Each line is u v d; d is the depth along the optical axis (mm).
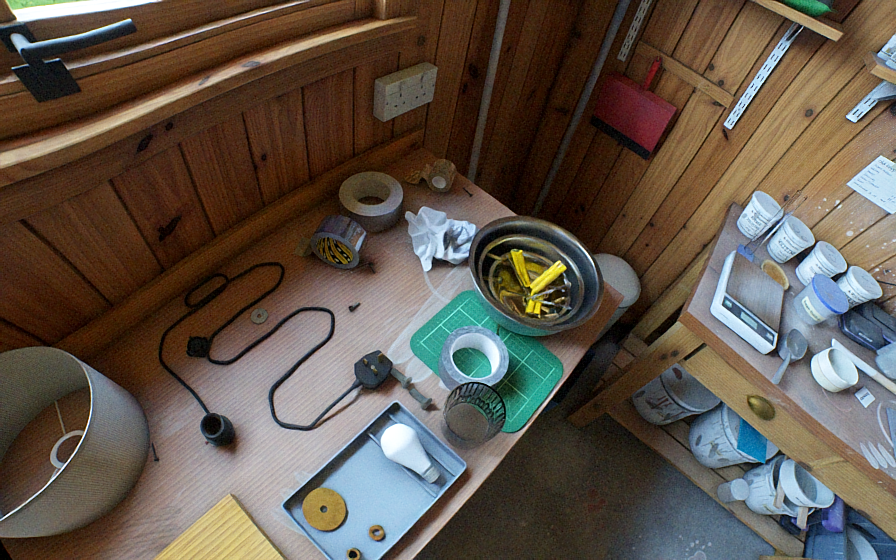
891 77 625
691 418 1487
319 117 698
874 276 967
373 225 801
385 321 708
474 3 795
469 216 890
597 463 1456
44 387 469
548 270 769
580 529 1294
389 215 800
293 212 783
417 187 915
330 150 780
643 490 1409
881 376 831
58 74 341
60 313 477
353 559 455
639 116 1211
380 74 744
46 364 443
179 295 650
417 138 961
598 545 1264
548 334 686
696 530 1328
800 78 858
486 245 770
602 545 1265
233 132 568
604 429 1545
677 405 1259
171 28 424
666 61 1071
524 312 763
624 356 1611
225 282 676
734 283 884
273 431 560
